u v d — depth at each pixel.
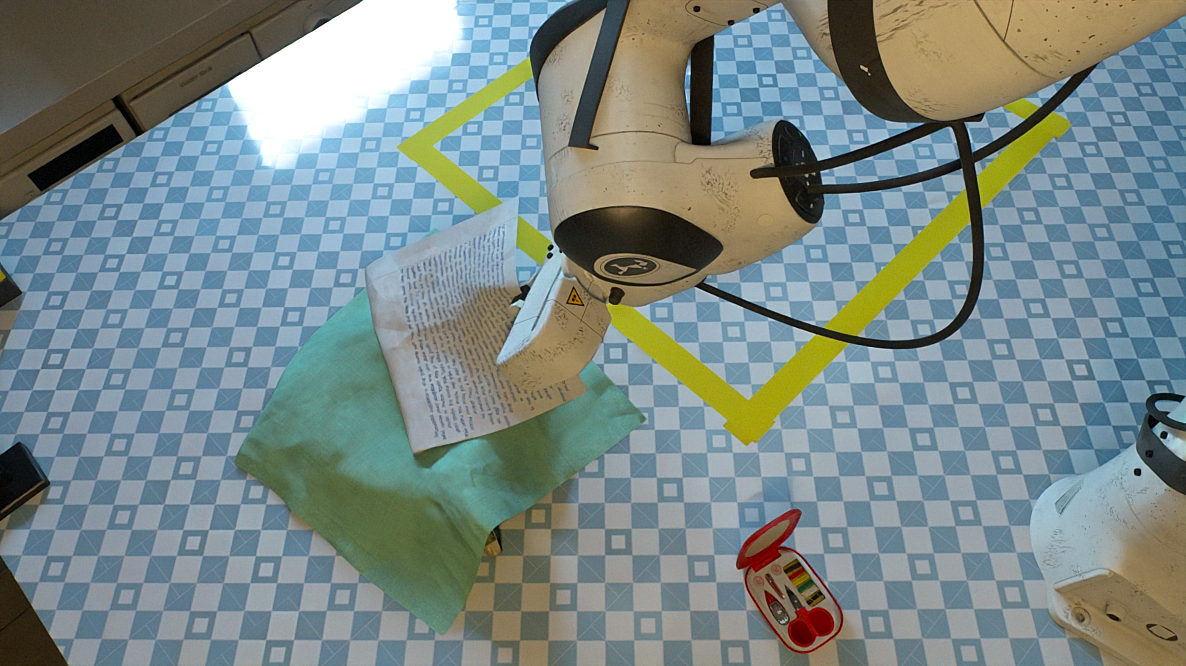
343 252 1.000
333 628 0.778
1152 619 0.715
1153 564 0.680
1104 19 0.309
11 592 1.709
